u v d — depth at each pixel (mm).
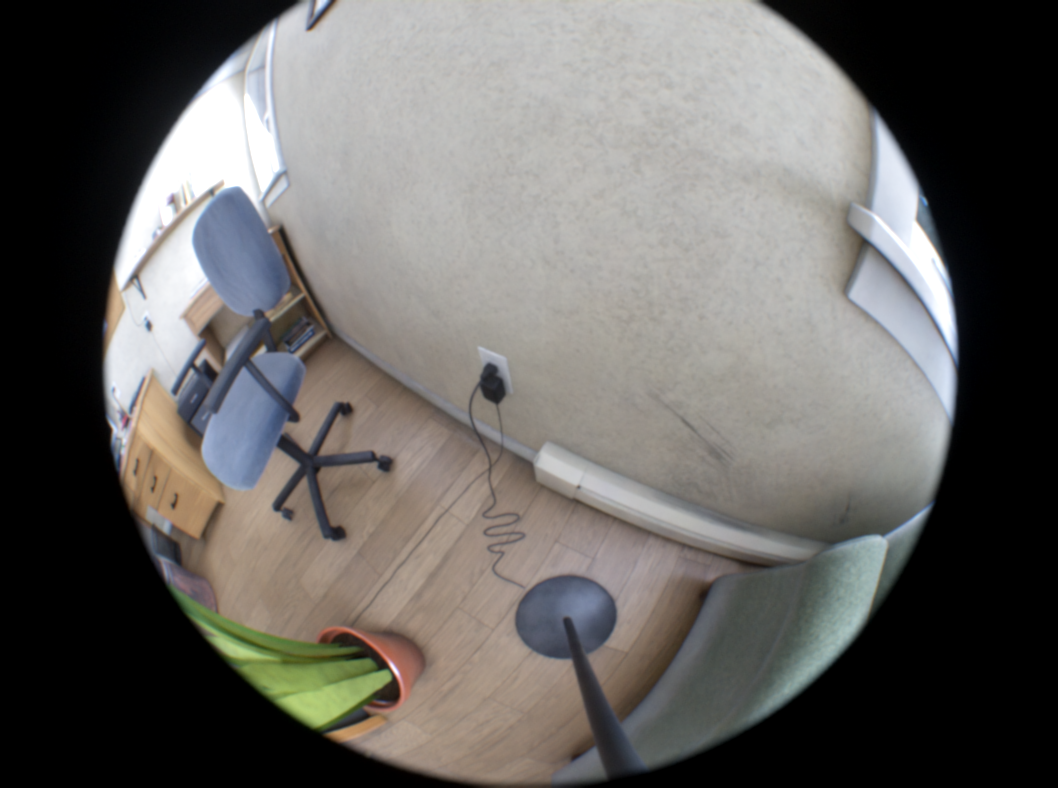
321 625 373
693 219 189
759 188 131
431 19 101
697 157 148
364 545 634
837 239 100
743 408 283
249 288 444
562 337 393
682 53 78
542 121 190
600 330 344
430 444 905
